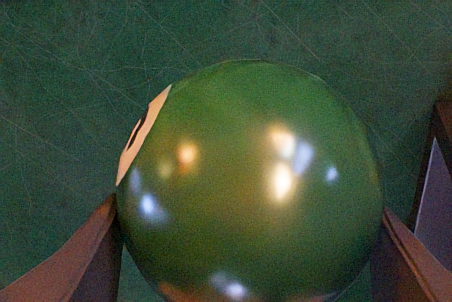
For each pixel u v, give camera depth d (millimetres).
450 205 286
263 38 262
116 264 138
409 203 301
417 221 292
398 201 301
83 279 110
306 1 252
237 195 111
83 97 282
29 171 306
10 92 283
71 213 318
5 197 315
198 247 114
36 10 262
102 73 275
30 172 306
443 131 255
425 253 122
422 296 111
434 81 267
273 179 111
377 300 137
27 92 283
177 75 273
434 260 120
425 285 112
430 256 121
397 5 251
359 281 329
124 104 283
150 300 347
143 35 265
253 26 259
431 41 257
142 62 271
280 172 112
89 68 274
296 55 265
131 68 273
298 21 257
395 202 301
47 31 266
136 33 264
